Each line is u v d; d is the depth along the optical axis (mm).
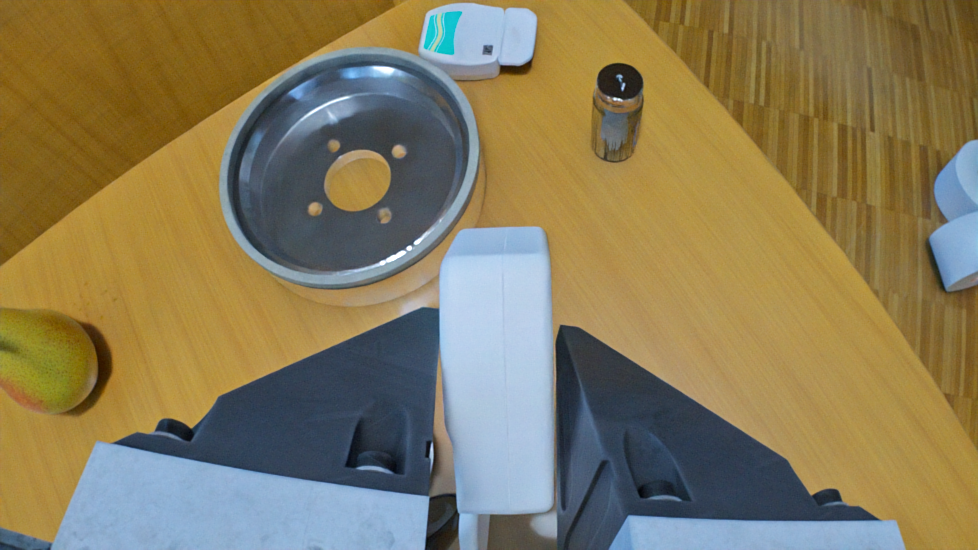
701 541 81
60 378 352
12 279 433
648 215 393
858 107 1207
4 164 457
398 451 97
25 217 499
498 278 123
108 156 520
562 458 127
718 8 1313
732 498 91
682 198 394
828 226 1138
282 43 521
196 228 425
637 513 86
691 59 1278
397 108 424
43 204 505
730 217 387
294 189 414
